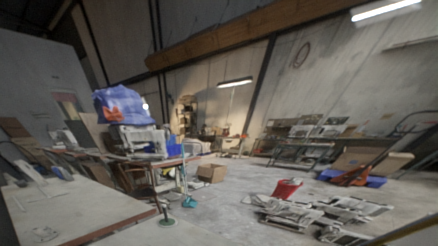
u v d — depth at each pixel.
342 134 3.553
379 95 3.138
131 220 0.586
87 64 7.565
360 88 3.220
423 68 2.684
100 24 5.744
